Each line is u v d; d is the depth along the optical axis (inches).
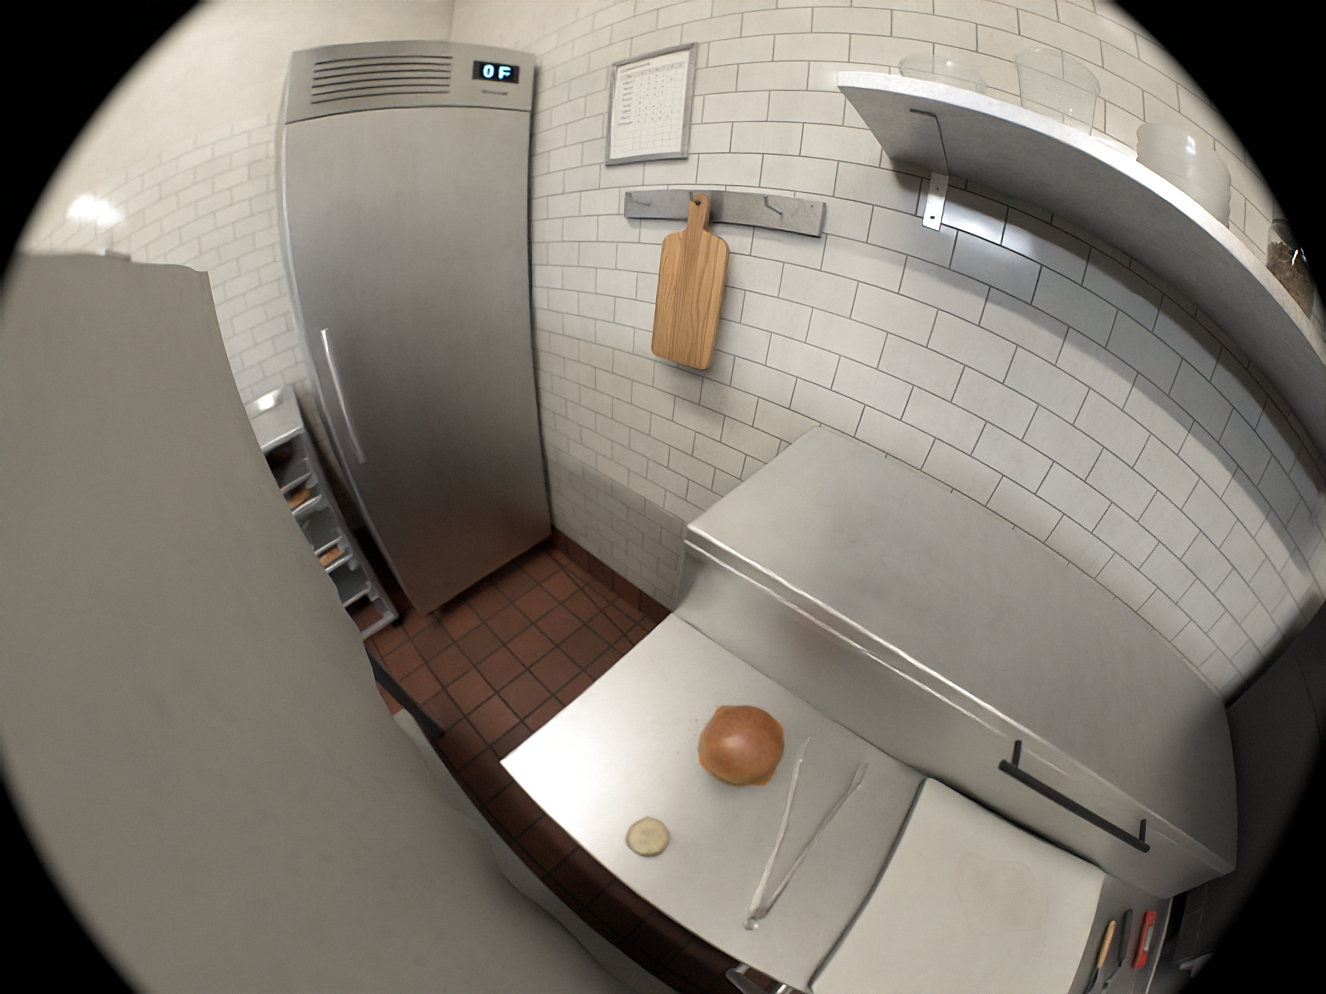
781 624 17.05
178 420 6.26
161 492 4.37
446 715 47.83
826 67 12.57
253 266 28.31
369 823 6.94
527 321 44.69
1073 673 11.53
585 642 59.89
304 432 31.61
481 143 25.80
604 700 18.14
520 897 13.11
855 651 14.61
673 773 15.59
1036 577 16.54
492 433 49.76
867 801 14.24
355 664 19.60
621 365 40.91
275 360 39.22
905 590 15.52
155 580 3.48
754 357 30.70
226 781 2.99
